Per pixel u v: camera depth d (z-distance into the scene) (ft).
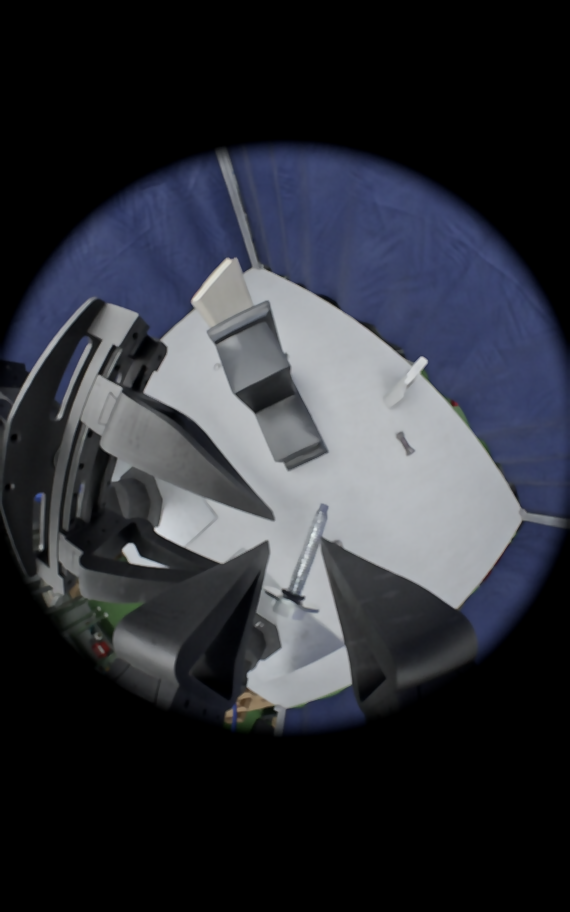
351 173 0.450
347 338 1.502
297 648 1.064
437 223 0.433
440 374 1.186
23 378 0.194
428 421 1.294
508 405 0.793
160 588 0.187
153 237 0.929
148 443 0.165
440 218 0.401
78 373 0.169
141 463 0.164
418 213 0.466
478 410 1.081
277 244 1.353
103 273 0.868
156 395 1.676
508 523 1.003
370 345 1.464
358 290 1.216
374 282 1.067
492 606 0.699
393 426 1.330
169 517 1.401
